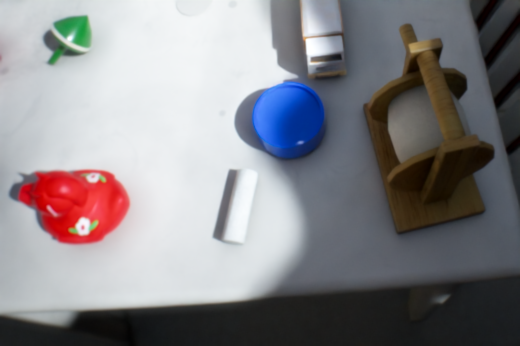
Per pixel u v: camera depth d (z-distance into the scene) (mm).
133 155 542
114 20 636
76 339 1059
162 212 510
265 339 1059
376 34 621
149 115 567
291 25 629
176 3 647
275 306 1093
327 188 522
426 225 491
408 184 470
